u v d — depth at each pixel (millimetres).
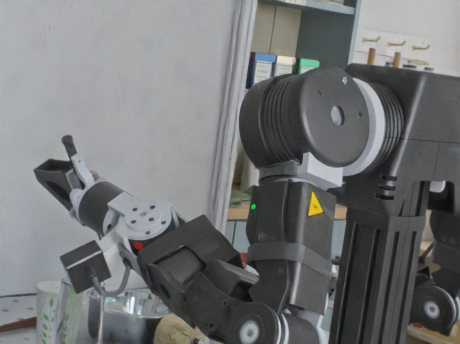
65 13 1953
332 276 1415
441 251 1302
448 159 1145
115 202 1147
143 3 2053
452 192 1204
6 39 1875
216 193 2241
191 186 2224
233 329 981
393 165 1090
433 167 1130
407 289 1179
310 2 2970
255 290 990
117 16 2023
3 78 1885
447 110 1128
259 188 1034
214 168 2238
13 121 1916
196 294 1022
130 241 1118
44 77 1947
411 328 3753
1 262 1953
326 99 1021
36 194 1983
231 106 2203
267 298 979
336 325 1189
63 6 1947
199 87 2192
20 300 1953
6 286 1971
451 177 1155
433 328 1326
